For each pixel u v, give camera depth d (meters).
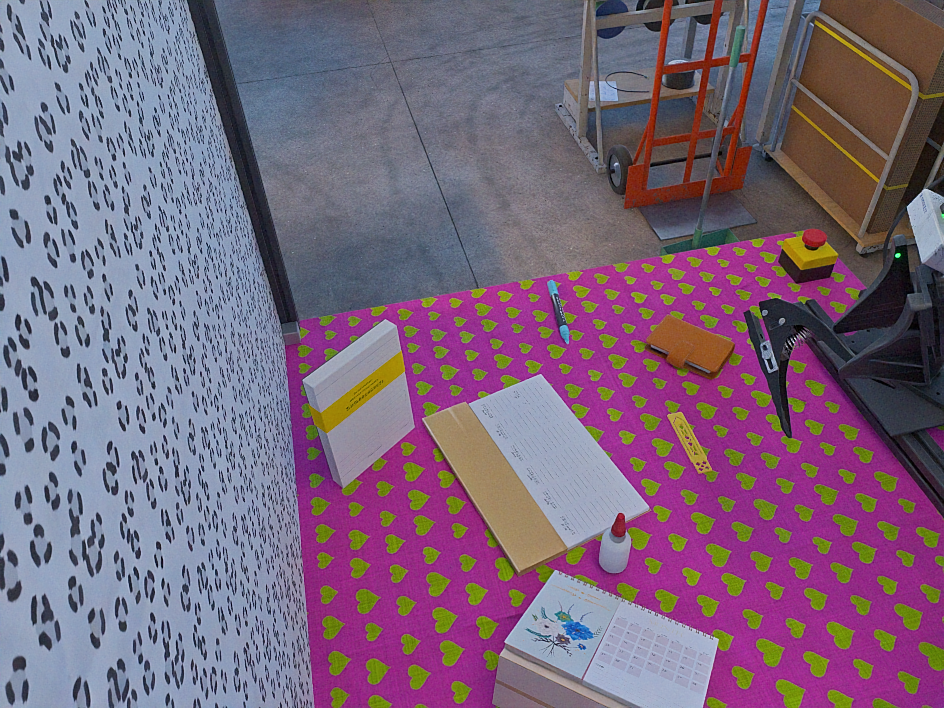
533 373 1.255
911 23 2.294
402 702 0.890
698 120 2.731
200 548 0.524
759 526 1.037
